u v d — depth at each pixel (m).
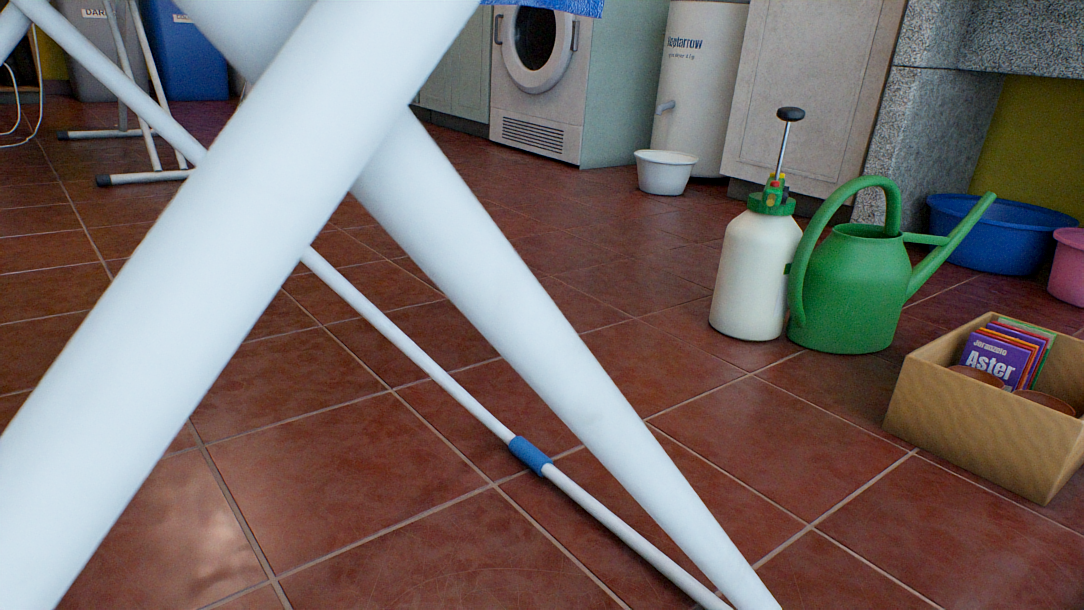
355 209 1.813
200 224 0.072
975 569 0.691
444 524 0.702
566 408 0.149
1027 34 1.515
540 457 0.784
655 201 2.123
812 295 1.135
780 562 0.682
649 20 2.471
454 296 0.121
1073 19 1.446
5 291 1.175
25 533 0.071
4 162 2.052
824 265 1.115
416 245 0.110
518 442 0.811
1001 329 0.984
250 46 0.082
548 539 0.691
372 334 1.109
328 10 0.075
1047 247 1.588
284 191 0.074
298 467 0.774
